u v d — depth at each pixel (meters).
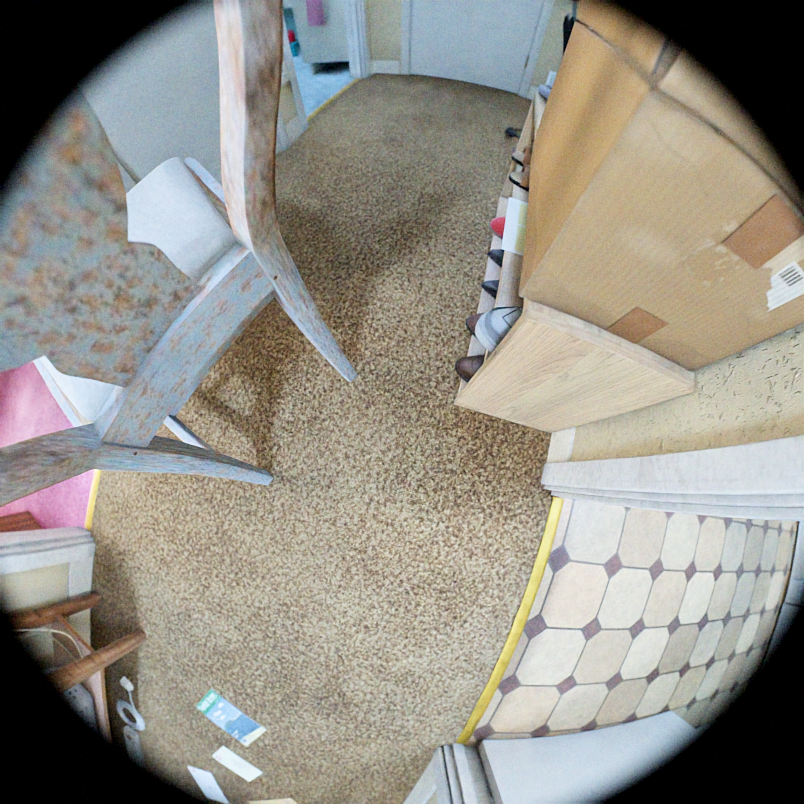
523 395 0.504
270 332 0.760
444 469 0.677
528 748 0.422
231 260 0.289
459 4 0.715
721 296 0.157
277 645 0.559
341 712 0.509
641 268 0.184
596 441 0.503
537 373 0.400
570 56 0.172
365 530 0.642
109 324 0.183
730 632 0.491
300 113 0.936
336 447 0.688
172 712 0.456
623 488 0.369
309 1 0.716
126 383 0.251
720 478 0.201
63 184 0.075
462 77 1.198
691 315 0.196
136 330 0.222
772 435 0.151
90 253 0.125
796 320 0.116
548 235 0.218
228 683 0.515
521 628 0.572
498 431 0.698
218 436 0.690
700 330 0.205
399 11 0.814
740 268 0.124
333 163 0.950
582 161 0.153
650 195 0.125
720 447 0.212
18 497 0.116
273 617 0.580
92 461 0.223
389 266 0.811
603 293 0.233
